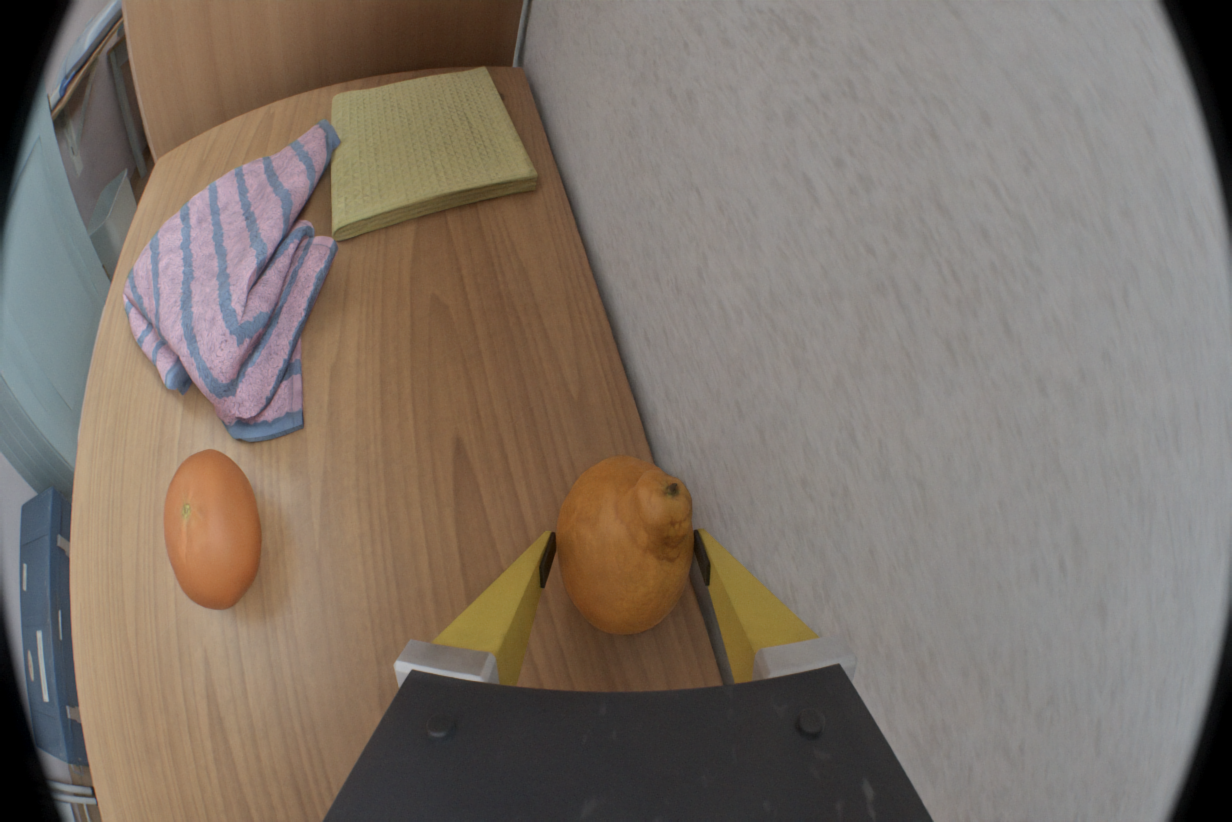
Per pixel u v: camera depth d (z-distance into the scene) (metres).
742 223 0.177
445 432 0.218
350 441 0.195
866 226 0.120
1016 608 0.077
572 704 0.076
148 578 0.105
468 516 0.206
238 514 0.126
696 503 0.246
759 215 0.166
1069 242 0.052
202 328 0.122
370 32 0.311
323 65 0.304
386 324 0.227
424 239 0.260
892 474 0.125
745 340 0.189
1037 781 0.055
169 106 0.176
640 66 0.223
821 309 0.146
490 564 0.201
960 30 0.065
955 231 0.089
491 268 0.271
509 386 0.243
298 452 0.179
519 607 0.129
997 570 0.085
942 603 0.106
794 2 0.119
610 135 0.272
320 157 0.225
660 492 0.160
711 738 0.066
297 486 0.173
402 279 0.243
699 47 0.175
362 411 0.203
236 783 0.099
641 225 0.256
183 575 0.096
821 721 0.063
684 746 0.065
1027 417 0.074
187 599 0.119
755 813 0.050
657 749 0.065
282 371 0.177
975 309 0.087
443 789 0.054
